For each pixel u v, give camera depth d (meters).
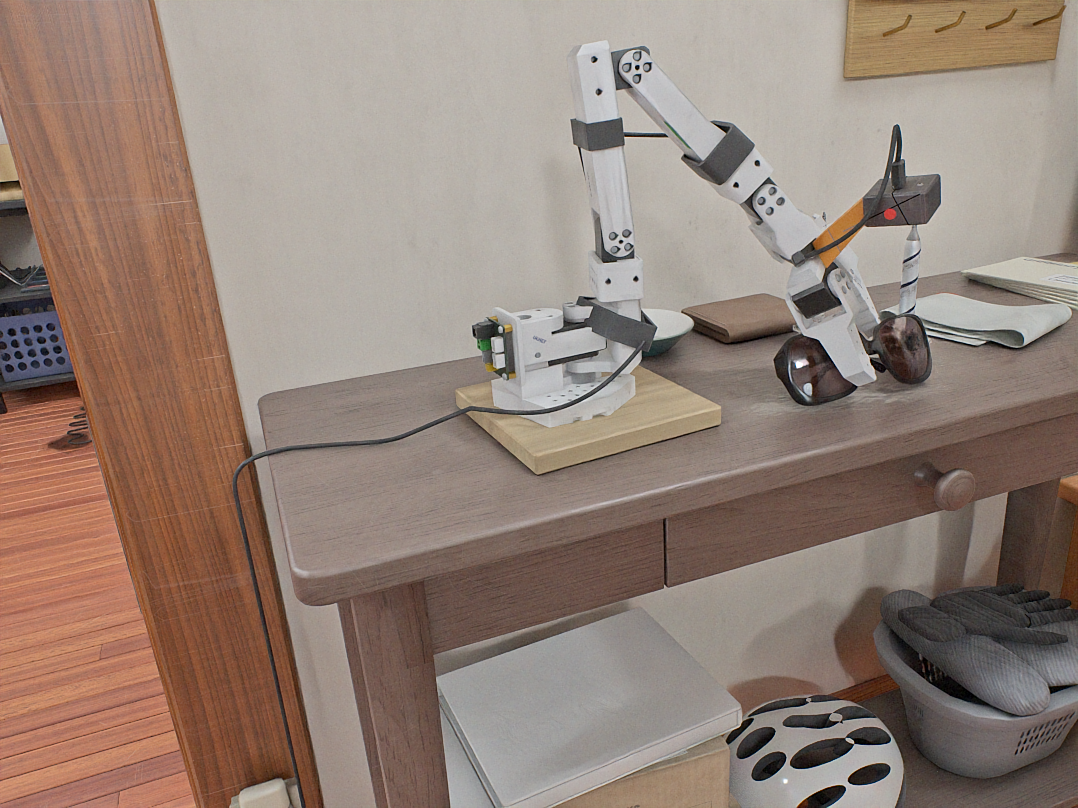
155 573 0.804
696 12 0.835
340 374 0.825
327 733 0.954
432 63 0.762
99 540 2.196
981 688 0.934
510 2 0.769
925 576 1.234
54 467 2.651
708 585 1.088
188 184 0.707
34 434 2.924
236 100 0.716
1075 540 1.260
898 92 0.948
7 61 0.637
